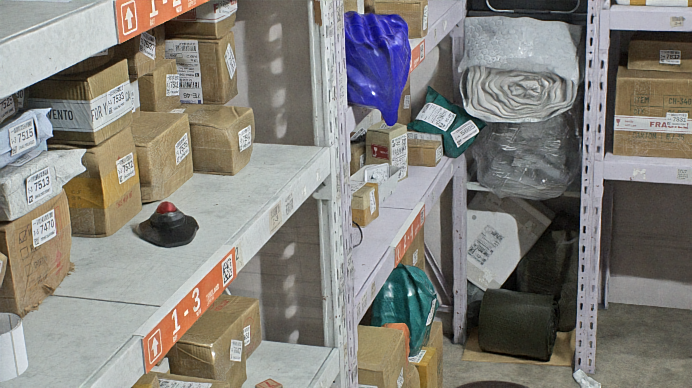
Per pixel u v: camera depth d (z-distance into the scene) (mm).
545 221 3824
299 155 2241
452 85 3614
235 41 2332
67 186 1857
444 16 3233
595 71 3301
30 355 1502
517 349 3687
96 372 1458
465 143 3426
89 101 1797
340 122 2343
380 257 2785
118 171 1889
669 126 3356
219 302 2434
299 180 2122
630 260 4032
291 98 2339
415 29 2962
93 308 1629
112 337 1542
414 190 3216
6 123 1594
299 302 2502
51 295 1680
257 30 2310
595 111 3342
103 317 1600
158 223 1868
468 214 3893
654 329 3899
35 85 1817
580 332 3597
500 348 3717
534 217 3833
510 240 3867
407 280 3111
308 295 2490
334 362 2418
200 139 2132
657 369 3644
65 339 1542
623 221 3990
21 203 1567
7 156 1586
